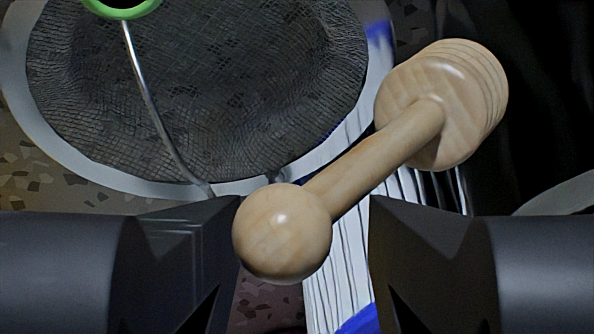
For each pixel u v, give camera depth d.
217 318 0.178
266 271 0.164
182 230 0.160
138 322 0.131
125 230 0.125
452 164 0.243
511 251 0.121
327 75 0.409
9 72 0.392
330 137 0.423
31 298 0.119
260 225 0.163
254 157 0.461
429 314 0.151
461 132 0.240
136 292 0.130
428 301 0.151
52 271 0.120
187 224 0.164
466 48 0.255
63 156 0.419
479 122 0.239
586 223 0.124
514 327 0.119
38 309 0.119
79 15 0.384
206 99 0.436
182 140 0.428
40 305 0.119
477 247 0.127
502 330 0.119
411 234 0.161
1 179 0.458
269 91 0.432
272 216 0.163
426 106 0.233
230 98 0.440
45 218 0.125
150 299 0.136
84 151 0.452
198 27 0.416
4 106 0.434
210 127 0.433
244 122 0.431
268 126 0.425
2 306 0.119
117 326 0.123
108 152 0.453
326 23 0.394
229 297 0.187
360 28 0.392
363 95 0.411
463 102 0.238
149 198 0.471
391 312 0.176
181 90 0.435
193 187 0.434
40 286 0.120
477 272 0.127
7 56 0.387
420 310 0.156
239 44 0.423
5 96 0.398
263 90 0.438
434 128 0.231
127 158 0.425
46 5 0.376
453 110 0.239
